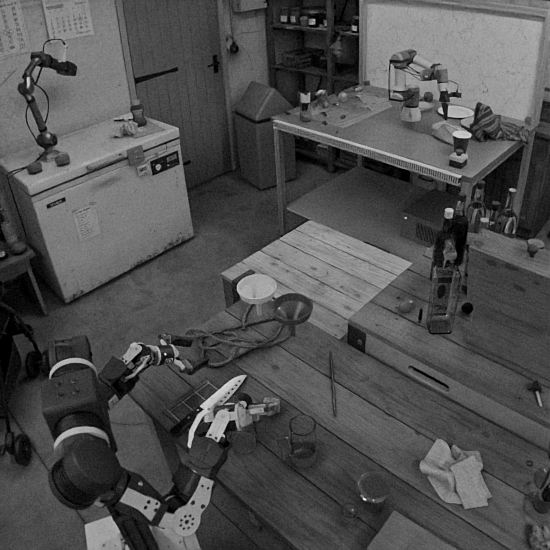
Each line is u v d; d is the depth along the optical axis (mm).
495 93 3096
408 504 1111
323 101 3400
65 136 3218
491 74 3064
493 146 2690
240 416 991
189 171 4295
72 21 3127
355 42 4252
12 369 2248
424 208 3104
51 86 3172
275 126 3168
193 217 3944
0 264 2667
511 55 2923
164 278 3266
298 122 3109
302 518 1096
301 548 1031
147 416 1551
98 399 910
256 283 1717
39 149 3043
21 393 2412
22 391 2424
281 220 3580
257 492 1160
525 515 1056
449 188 3749
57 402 888
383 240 3136
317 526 1076
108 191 2995
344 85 4608
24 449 2032
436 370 1430
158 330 2834
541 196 3262
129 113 3552
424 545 979
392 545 984
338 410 1375
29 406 2339
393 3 3349
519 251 1158
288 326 1690
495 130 2722
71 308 3014
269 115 4024
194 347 1615
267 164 4201
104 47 3365
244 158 4348
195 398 1426
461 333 1528
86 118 3439
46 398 896
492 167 2594
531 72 2876
